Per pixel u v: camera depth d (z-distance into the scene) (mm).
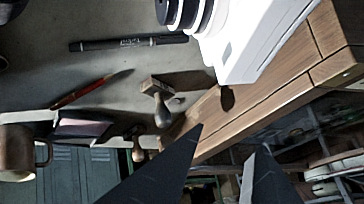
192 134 74
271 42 184
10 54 314
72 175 1880
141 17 292
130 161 2128
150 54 354
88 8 270
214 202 2855
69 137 561
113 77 390
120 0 266
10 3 164
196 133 75
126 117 517
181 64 384
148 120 544
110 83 403
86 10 272
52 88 394
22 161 457
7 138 460
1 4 164
